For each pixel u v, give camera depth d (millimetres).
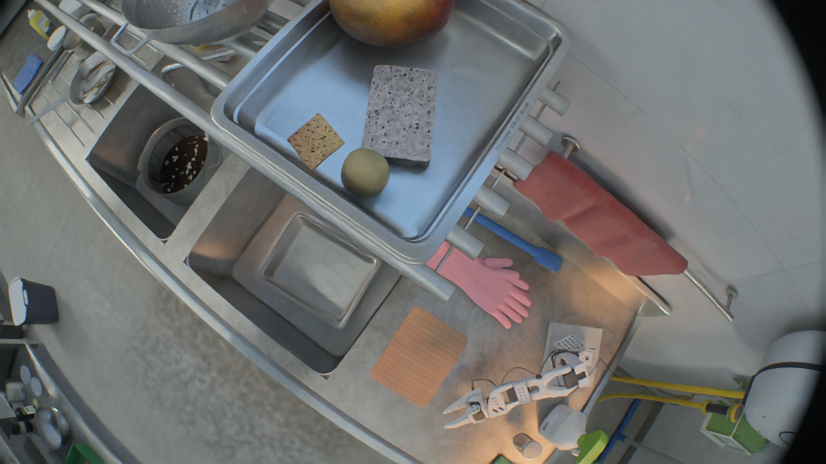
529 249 1018
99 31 1145
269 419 1814
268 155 371
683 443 1377
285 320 1340
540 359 1004
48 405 1584
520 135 770
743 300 611
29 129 2112
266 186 1252
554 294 1035
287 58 421
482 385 993
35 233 1968
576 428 817
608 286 1010
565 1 414
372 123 422
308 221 1344
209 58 854
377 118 423
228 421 1807
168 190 1417
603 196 637
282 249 1347
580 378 747
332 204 363
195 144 1450
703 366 1026
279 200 1405
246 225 1287
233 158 1097
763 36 228
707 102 373
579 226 755
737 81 307
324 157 436
